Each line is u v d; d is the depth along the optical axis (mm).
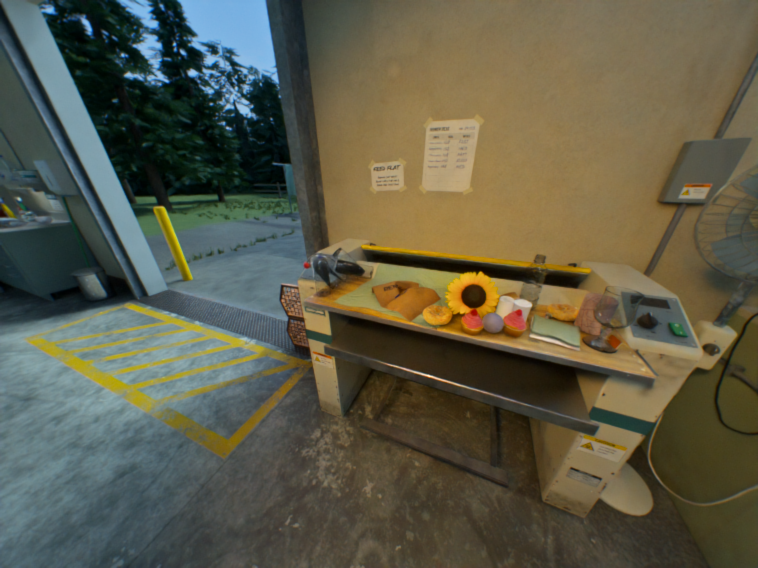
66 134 2232
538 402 825
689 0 716
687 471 1019
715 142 775
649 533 969
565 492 958
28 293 3054
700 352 608
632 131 863
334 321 1129
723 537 859
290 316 1919
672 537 958
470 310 691
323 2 1063
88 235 2939
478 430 1361
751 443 823
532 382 890
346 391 1376
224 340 2136
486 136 1031
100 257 3065
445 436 1331
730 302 733
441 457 1087
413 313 784
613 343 610
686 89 782
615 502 1044
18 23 1933
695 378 1048
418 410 1480
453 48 958
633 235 977
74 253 2950
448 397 1567
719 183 806
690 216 893
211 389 1639
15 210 3396
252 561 903
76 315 2551
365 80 1122
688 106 794
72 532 983
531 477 1148
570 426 749
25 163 2803
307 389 1633
